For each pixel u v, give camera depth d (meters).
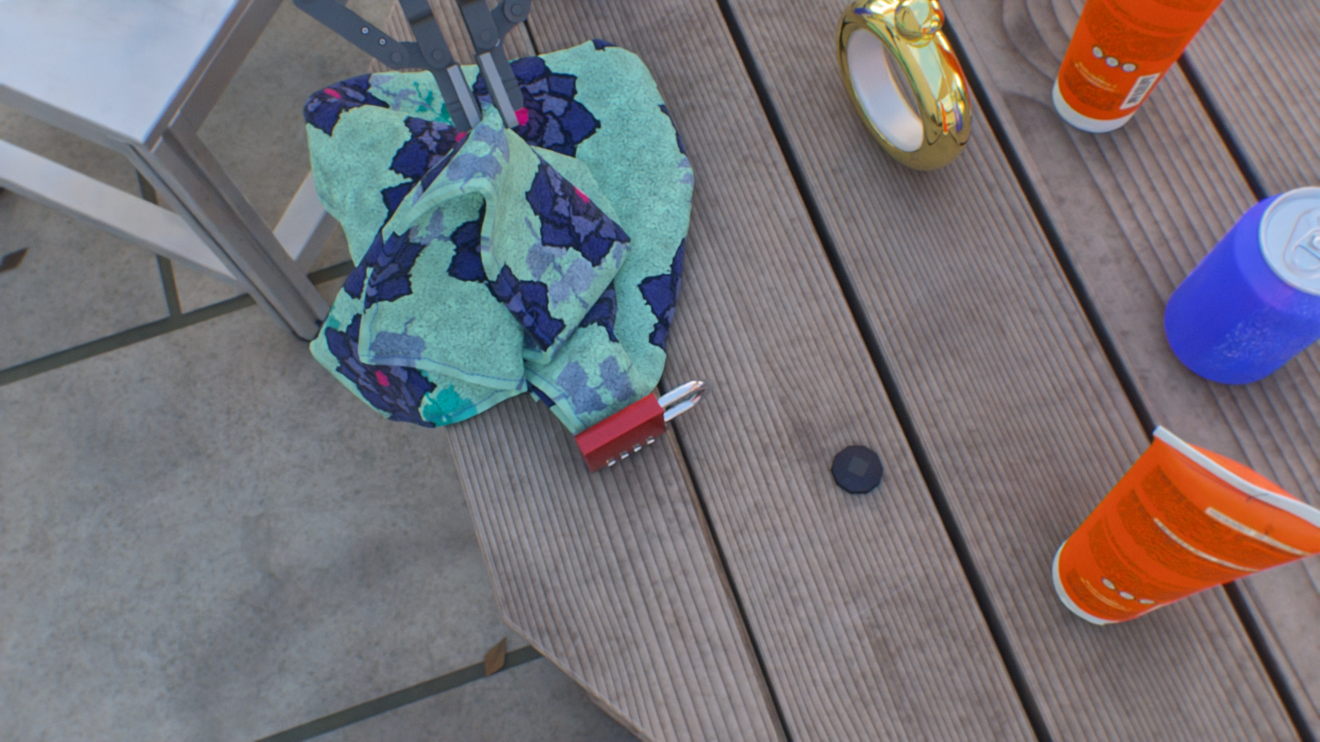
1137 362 0.690
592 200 0.707
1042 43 0.762
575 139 0.734
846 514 0.669
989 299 0.707
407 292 0.654
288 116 1.412
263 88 1.426
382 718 1.184
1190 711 0.628
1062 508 0.665
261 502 1.261
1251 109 0.740
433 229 0.631
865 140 0.744
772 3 0.779
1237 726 0.624
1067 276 0.725
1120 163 0.732
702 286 0.717
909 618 0.649
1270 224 0.587
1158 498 0.500
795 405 0.690
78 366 1.320
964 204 0.727
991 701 0.633
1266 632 0.639
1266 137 0.734
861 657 0.643
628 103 0.731
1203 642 0.639
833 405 0.689
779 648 0.646
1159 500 0.500
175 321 1.335
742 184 0.738
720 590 0.658
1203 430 0.676
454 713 1.183
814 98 0.755
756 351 0.702
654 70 0.767
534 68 0.742
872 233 0.724
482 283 0.657
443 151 0.710
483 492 0.681
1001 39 0.764
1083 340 0.696
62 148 1.410
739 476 0.678
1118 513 0.541
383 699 1.192
